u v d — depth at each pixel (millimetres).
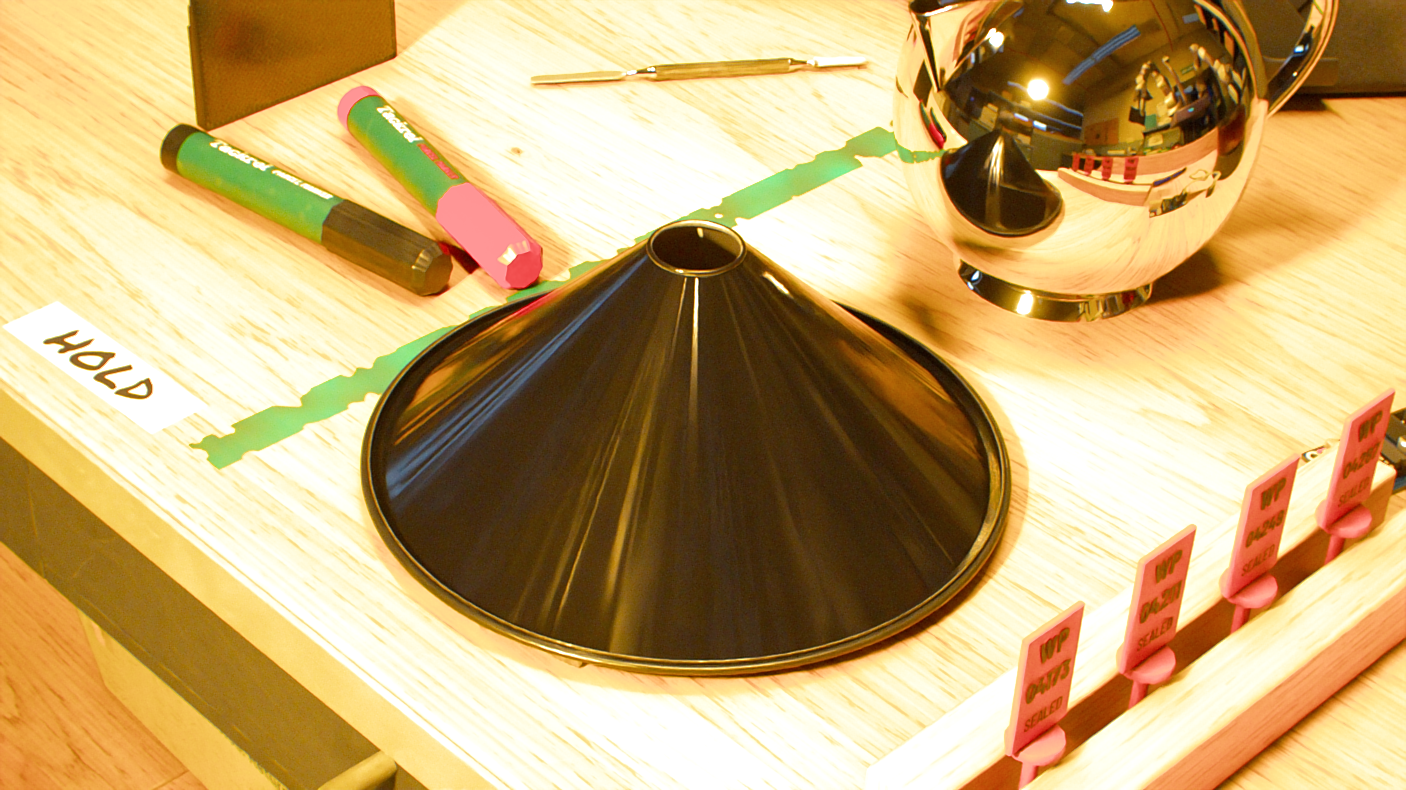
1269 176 1070
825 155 1064
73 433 892
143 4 1137
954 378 929
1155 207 912
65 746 1672
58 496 1017
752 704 799
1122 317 981
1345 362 964
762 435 818
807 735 789
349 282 972
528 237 970
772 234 1014
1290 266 1015
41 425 900
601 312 831
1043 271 936
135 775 1654
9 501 1062
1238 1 934
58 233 989
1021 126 899
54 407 901
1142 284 956
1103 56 891
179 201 1011
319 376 924
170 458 882
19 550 1077
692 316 819
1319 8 999
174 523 857
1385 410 810
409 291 970
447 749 781
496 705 793
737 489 813
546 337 845
